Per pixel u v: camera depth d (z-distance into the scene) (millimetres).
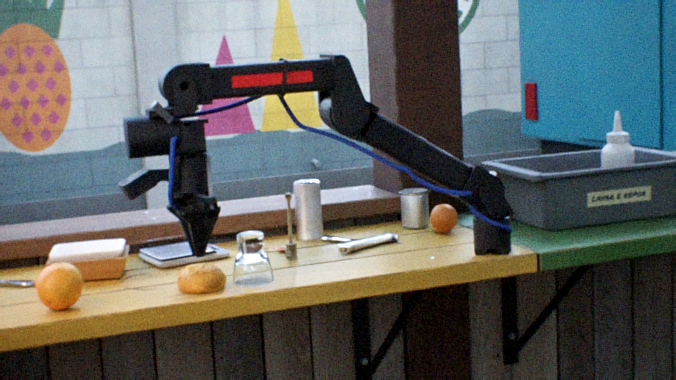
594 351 2297
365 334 2091
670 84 5287
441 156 1692
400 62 2039
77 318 1496
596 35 5746
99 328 1508
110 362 1927
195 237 1591
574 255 1771
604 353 2306
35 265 1859
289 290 1601
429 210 2101
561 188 1887
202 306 1557
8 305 1588
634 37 5464
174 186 1584
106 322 1510
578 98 5955
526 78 6440
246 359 2019
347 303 2076
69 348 1897
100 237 1873
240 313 1578
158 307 1534
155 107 1555
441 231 1923
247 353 2018
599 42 5729
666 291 2341
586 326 2279
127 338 1932
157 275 1724
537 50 6302
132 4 7154
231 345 2005
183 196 1615
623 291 2303
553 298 2022
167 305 1540
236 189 7647
